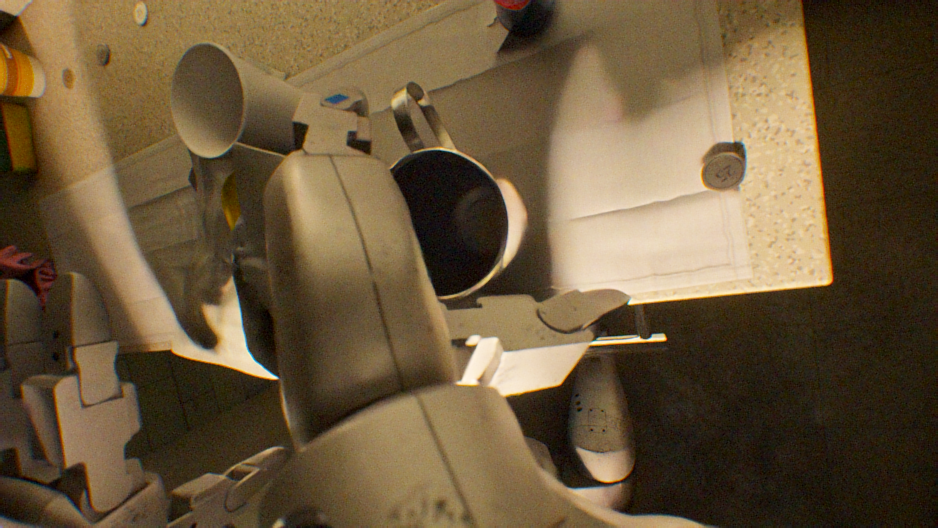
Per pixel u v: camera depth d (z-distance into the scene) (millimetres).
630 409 1133
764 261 216
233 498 226
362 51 290
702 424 1065
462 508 52
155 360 1081
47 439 139
